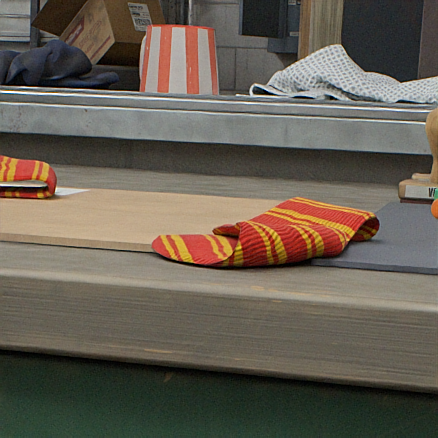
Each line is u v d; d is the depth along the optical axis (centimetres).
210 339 46.1
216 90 136.7
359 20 371.0
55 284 47.2
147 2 476.3
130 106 106.8
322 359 45.2
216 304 45.6
